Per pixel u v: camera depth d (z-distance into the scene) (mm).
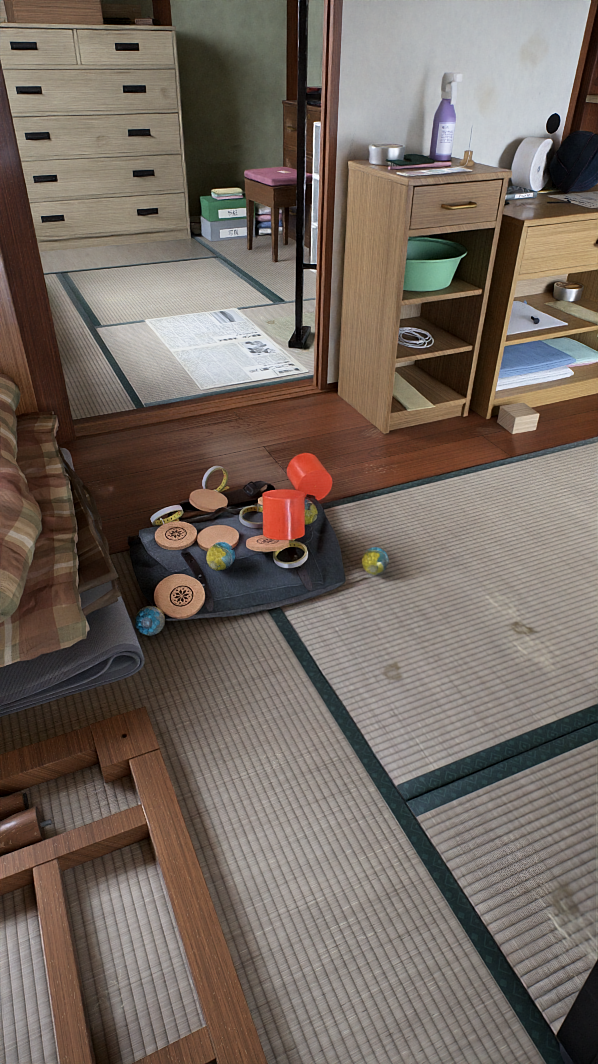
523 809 1167
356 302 2221
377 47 1978
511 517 1869
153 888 1055
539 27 2139
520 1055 890
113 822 1094
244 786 1196
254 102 4481
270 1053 889
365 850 1105
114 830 1083
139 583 1592
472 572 1677
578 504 1923
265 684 1383
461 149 2244
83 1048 857
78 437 2215
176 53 3790
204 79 4299
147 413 2350
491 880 1069
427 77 2080
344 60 1961
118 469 2056
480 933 1007
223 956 939
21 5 3453
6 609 1201
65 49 3588
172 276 3678
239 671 1411
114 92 3770
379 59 1998
